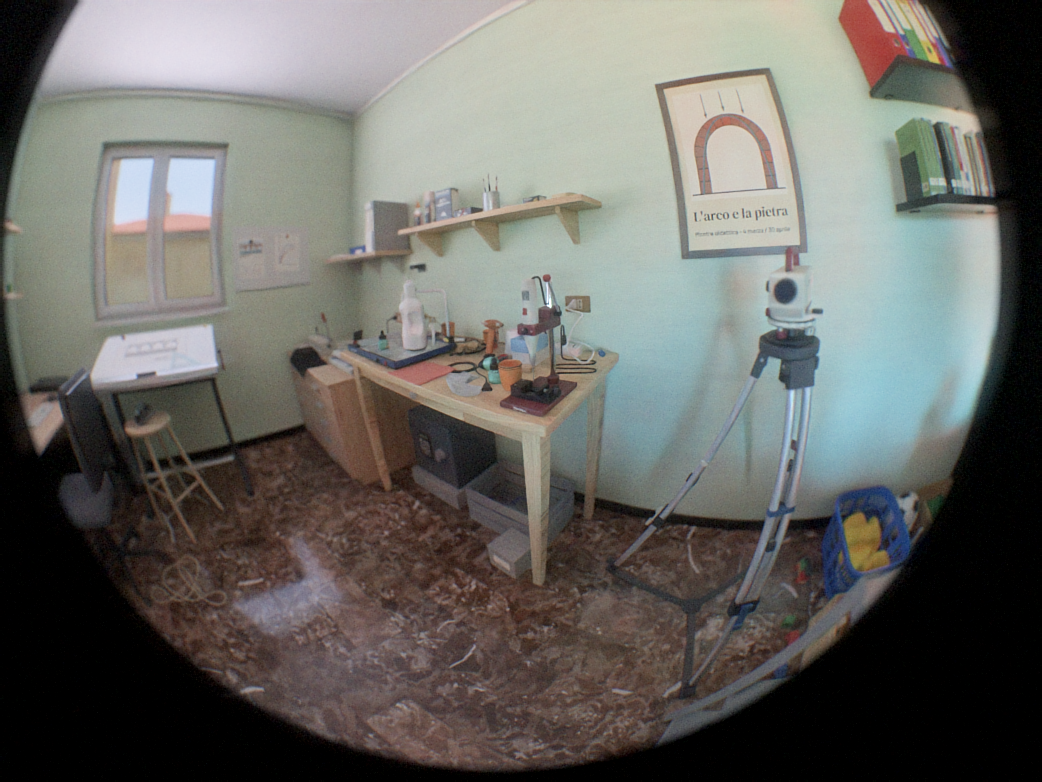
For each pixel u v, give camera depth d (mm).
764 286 820
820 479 567
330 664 269
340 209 2456
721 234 900
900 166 371
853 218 565
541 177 1360
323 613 507
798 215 704
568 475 1347
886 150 410
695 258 963
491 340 1288
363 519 1156
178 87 1103
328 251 2362
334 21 1238
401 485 1496
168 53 761
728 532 780
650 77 1002
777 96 681
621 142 1119
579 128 1224
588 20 1118
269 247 1929
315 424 1741
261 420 1729
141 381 714
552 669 363
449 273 1767
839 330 615
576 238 1234
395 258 1996
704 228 938
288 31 1175
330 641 379
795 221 717
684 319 1016
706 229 934
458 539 1082
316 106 2154
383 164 2170
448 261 1766
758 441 797
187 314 1352
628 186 1122
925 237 311
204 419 1341
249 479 1225
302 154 2137
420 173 1889
